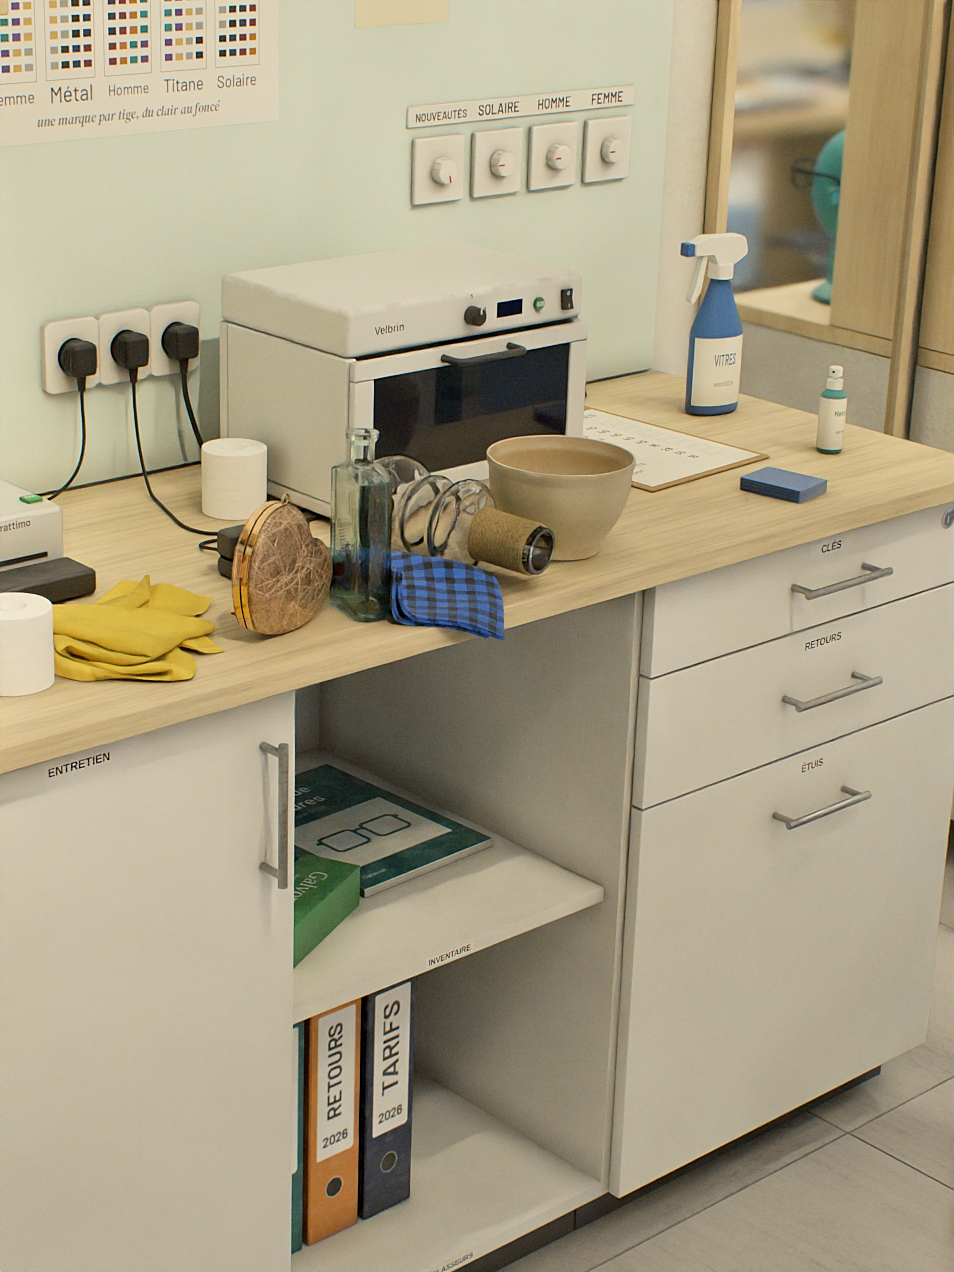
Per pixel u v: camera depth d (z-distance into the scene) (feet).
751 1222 10.043
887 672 9.933
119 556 8.567
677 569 8.751
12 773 7.084
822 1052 10.398
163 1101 7.862
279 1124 8.257
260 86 9.362
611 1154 9.672
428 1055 10.383
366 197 9.873
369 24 9.635
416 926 8.948
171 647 7.621
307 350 8.838
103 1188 7.791
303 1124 9.072
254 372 9.103
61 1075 7.537
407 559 8.361
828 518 9.269
